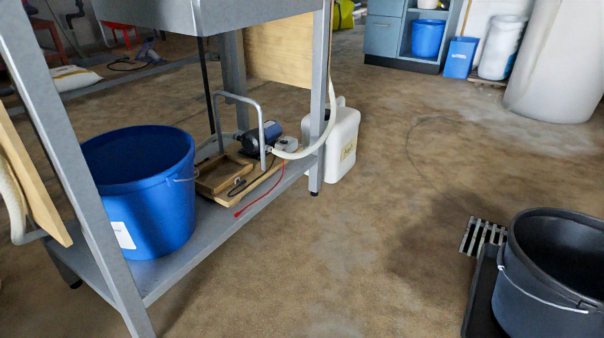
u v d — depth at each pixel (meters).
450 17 2.426
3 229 1.189
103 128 1.881
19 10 0.399
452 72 2.630
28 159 0.464
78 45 3.122
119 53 3.312
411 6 2.624
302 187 1.402
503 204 1.305
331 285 0.987
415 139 1.764
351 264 1.053
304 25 1.092
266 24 1.173
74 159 0.506
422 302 0.938
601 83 1.786
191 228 0.864
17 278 1.008
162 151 0.906
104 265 0.610
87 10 3.364
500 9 2.544
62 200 1.329
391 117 2.002
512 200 1.326
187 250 0.837
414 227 1.196
